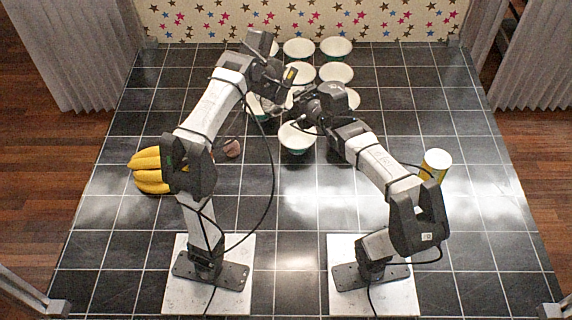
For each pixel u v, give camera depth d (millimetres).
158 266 1119
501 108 2471
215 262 1001
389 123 1420
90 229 1191
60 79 2322
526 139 2343
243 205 1231
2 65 2810
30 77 2731
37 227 2052
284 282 1087
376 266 1010
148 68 1615
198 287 1070
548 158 2259
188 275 1079
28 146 2371
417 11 1580
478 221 1186
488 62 2749
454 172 1292
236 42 1704
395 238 752
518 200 1227
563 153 2279
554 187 2145
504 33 2693
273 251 1140
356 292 1055
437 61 1613
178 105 1489
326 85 906
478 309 1037
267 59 1025
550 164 2235
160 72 1600
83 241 1168
